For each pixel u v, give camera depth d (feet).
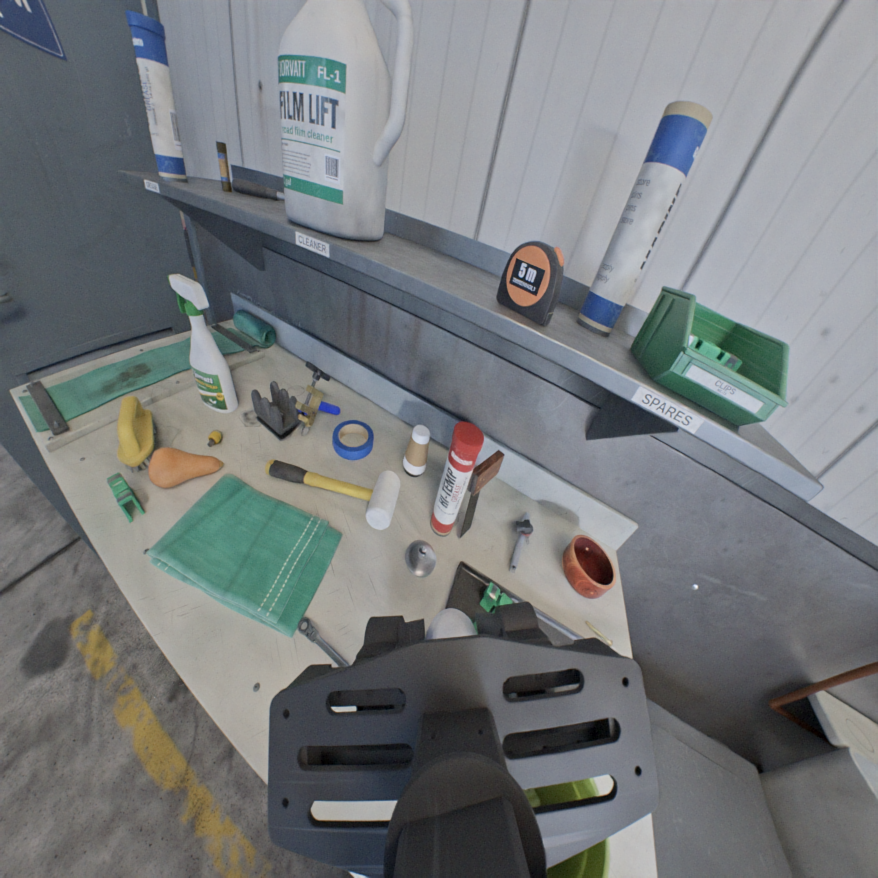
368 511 1.628
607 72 1.100
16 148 1.608
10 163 1.607
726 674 2.169
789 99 0.860
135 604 1.086
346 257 1.079
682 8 0.896
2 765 1.940
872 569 1.331
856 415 1.133
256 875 2.071
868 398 1.084
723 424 0.746
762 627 1.836
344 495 1.835
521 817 0.169
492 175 1.502
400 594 1.474
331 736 0.277
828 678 1.661
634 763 0.257
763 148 0.960
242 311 2.912
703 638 2.134
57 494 2.550
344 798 0.261
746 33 0.843
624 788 0.252
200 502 1.450
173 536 1.286
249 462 1.809
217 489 1.524
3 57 1.462
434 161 1.603
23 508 3.381
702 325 0.986
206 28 1.814
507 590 1.597
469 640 0.297
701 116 0.743
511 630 0.408
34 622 2.642
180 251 3.024
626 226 0.978
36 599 2.786
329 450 2.091
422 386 2.404
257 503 1.562
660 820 1.488
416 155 1.631
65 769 2.053
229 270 2.977
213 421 1.974
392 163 1.715
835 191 0.896
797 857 1.508
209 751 2.536
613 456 1.875
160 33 1.206
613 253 1.037
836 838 1.390
